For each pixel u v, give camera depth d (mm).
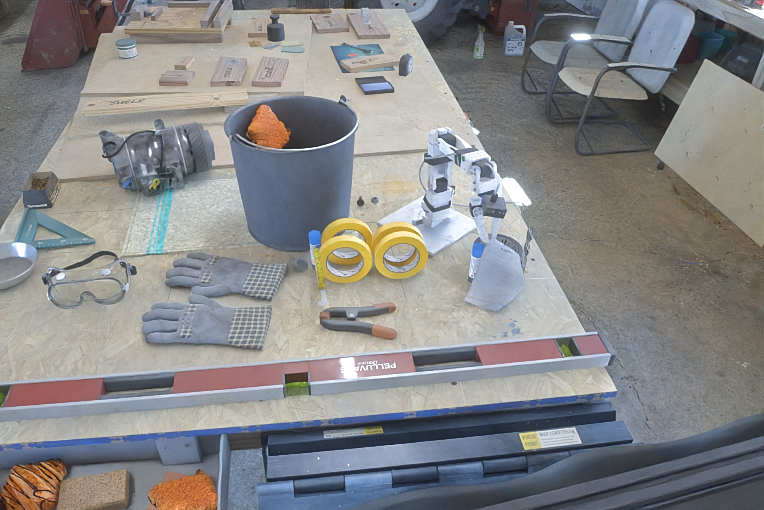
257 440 1104
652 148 4031
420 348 1135
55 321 1199
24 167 3570
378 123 1941
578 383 1117
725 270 2985
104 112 1816
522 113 4399
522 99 4607
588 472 590
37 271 1321
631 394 2335
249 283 1282
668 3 3687
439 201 1414
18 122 4052
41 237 1421
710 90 3546
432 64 2421
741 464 554
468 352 1138
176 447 1047
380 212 1551
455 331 1217
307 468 990
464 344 1147
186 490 977
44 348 1140
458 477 1002
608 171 3752
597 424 1077
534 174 3686
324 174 1289
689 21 3505
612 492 536
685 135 3711
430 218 1443
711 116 3527
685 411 2274
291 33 2563
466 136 1888
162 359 1130
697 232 3247
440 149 1311
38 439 979
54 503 986
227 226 1472
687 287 2869
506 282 1299
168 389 1074
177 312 1193
